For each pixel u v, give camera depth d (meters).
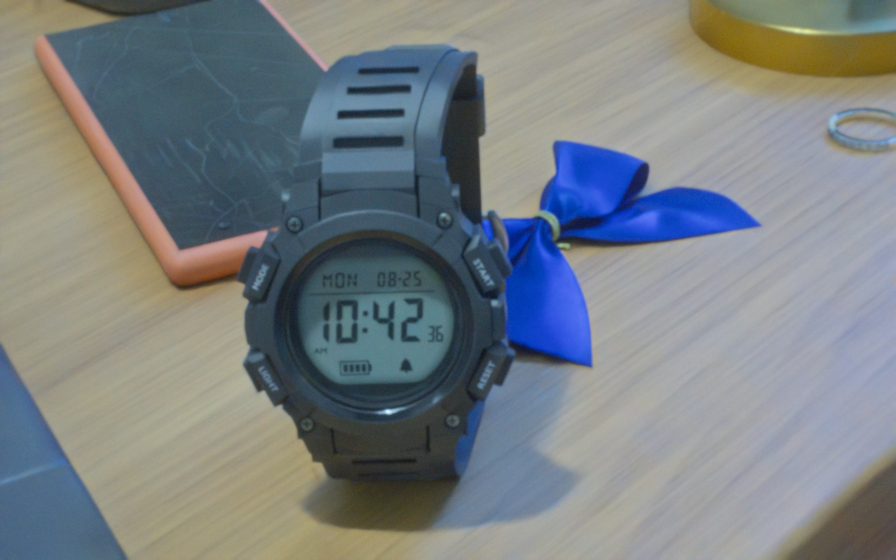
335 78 0.349
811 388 0.400
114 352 0.423
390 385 0.350
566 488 0.373
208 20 0.561
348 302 0.346
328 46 0.564
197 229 0.451
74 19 0.590
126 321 0.434
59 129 0.523
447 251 0.339
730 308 0.428
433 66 0.350
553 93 0.530
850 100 0.518
